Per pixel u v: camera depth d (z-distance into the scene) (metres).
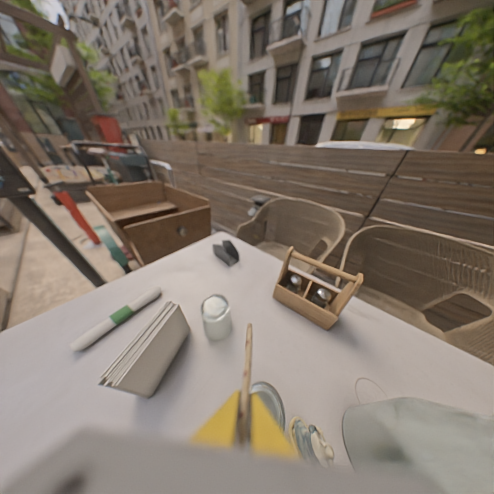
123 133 2.240
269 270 0.535
